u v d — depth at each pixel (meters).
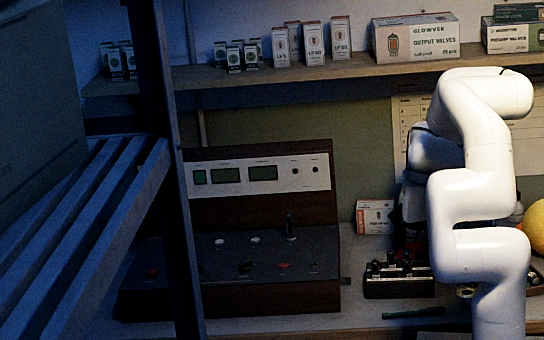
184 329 1.035
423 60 2.153
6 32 0.732
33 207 0.766
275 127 2.413
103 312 2.112
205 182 2.241
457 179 1.556
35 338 1.988
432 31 2.127
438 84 1.761
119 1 2.323
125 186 2.503
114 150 0.902
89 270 0.634
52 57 0.812
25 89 0.761
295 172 2.213
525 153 2.389
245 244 2.196
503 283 1.544
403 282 2.023
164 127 0.951
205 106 2.406
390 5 2.280
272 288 1.994
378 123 2.390
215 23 2.326
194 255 0.995
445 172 1.575
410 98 2.358
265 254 2.131
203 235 2.273
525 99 1.628
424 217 2.138
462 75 1.741
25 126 0.759
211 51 2.353
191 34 2.316
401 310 1.987
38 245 0.686
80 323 0.598
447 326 1.914
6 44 0.732
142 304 2.030
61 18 0.831
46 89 0.799
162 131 0.953
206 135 2.435
